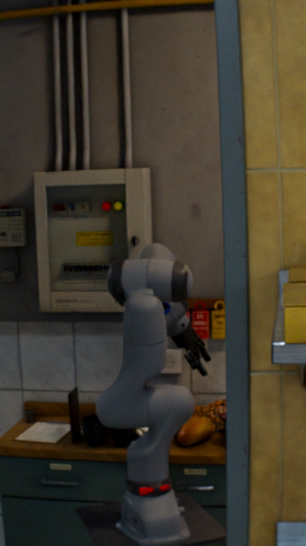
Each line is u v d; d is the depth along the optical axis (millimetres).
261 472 1085
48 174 2776
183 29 2759
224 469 2540
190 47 2763
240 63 1016
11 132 2920
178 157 2822
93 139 2868
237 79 1016
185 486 2533
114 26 2801
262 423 1076
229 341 1062
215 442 2650
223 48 1014
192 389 2918
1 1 2863
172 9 2756
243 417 1072
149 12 2772
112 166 2868
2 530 3139
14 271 2985
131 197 2734
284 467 1078
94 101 2850
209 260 2849
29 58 2872
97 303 2802
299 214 1032
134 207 2736
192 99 2786
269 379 1067
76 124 2872
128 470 2133
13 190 2946
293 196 1031
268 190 1036
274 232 1041
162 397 2091
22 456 2649
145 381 2056
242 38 1016
